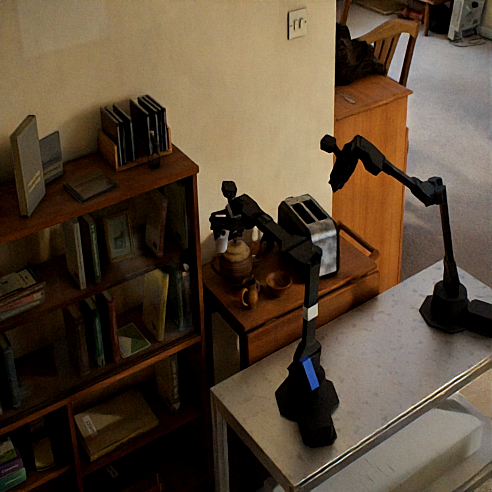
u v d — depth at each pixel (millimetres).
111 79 2740
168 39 2811
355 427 2551
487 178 5202
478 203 4956
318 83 3253
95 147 2789
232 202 2700
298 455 2466
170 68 2853
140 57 2774
